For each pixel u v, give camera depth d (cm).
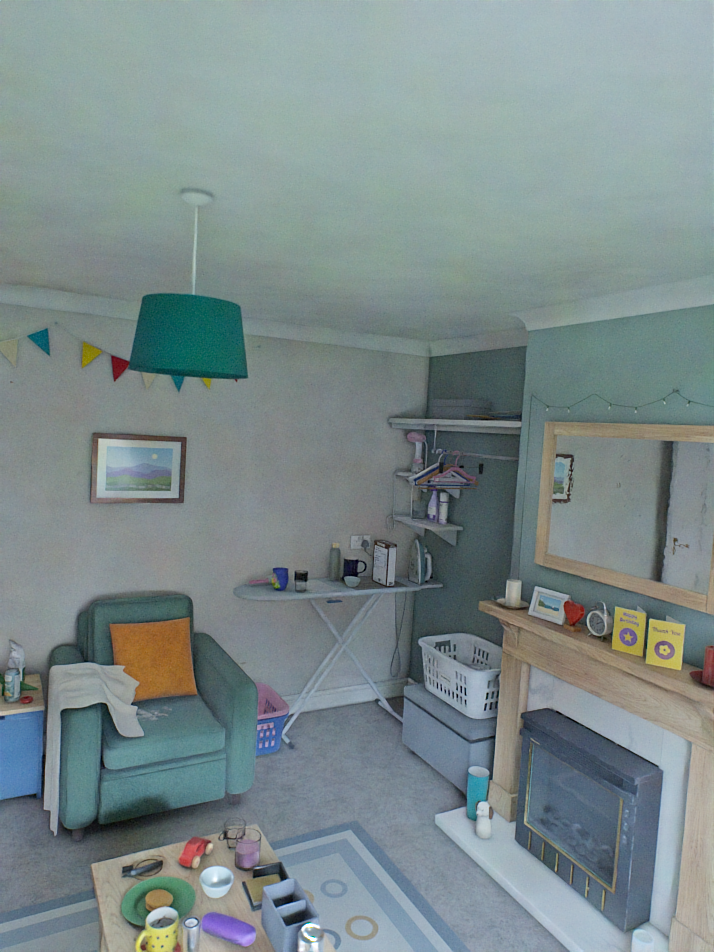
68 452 352.1
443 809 328.7
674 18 94.2
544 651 296.1
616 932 246.6
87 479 357.7
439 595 440.2
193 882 200.4
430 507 435.0
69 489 353.9
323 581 414.0
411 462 455.8
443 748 351.0
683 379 248.1
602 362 281.5
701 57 103.2
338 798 333.0
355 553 440.9
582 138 133.1
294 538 418.9
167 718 310.1
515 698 311.9
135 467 367.1
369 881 272.0
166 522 379.8
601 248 207.4
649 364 261.2
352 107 125.8
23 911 244.7
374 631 453.4
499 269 240.8
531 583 316.0
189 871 205.1
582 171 149.3
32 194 187.7
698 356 243.0
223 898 194.4
